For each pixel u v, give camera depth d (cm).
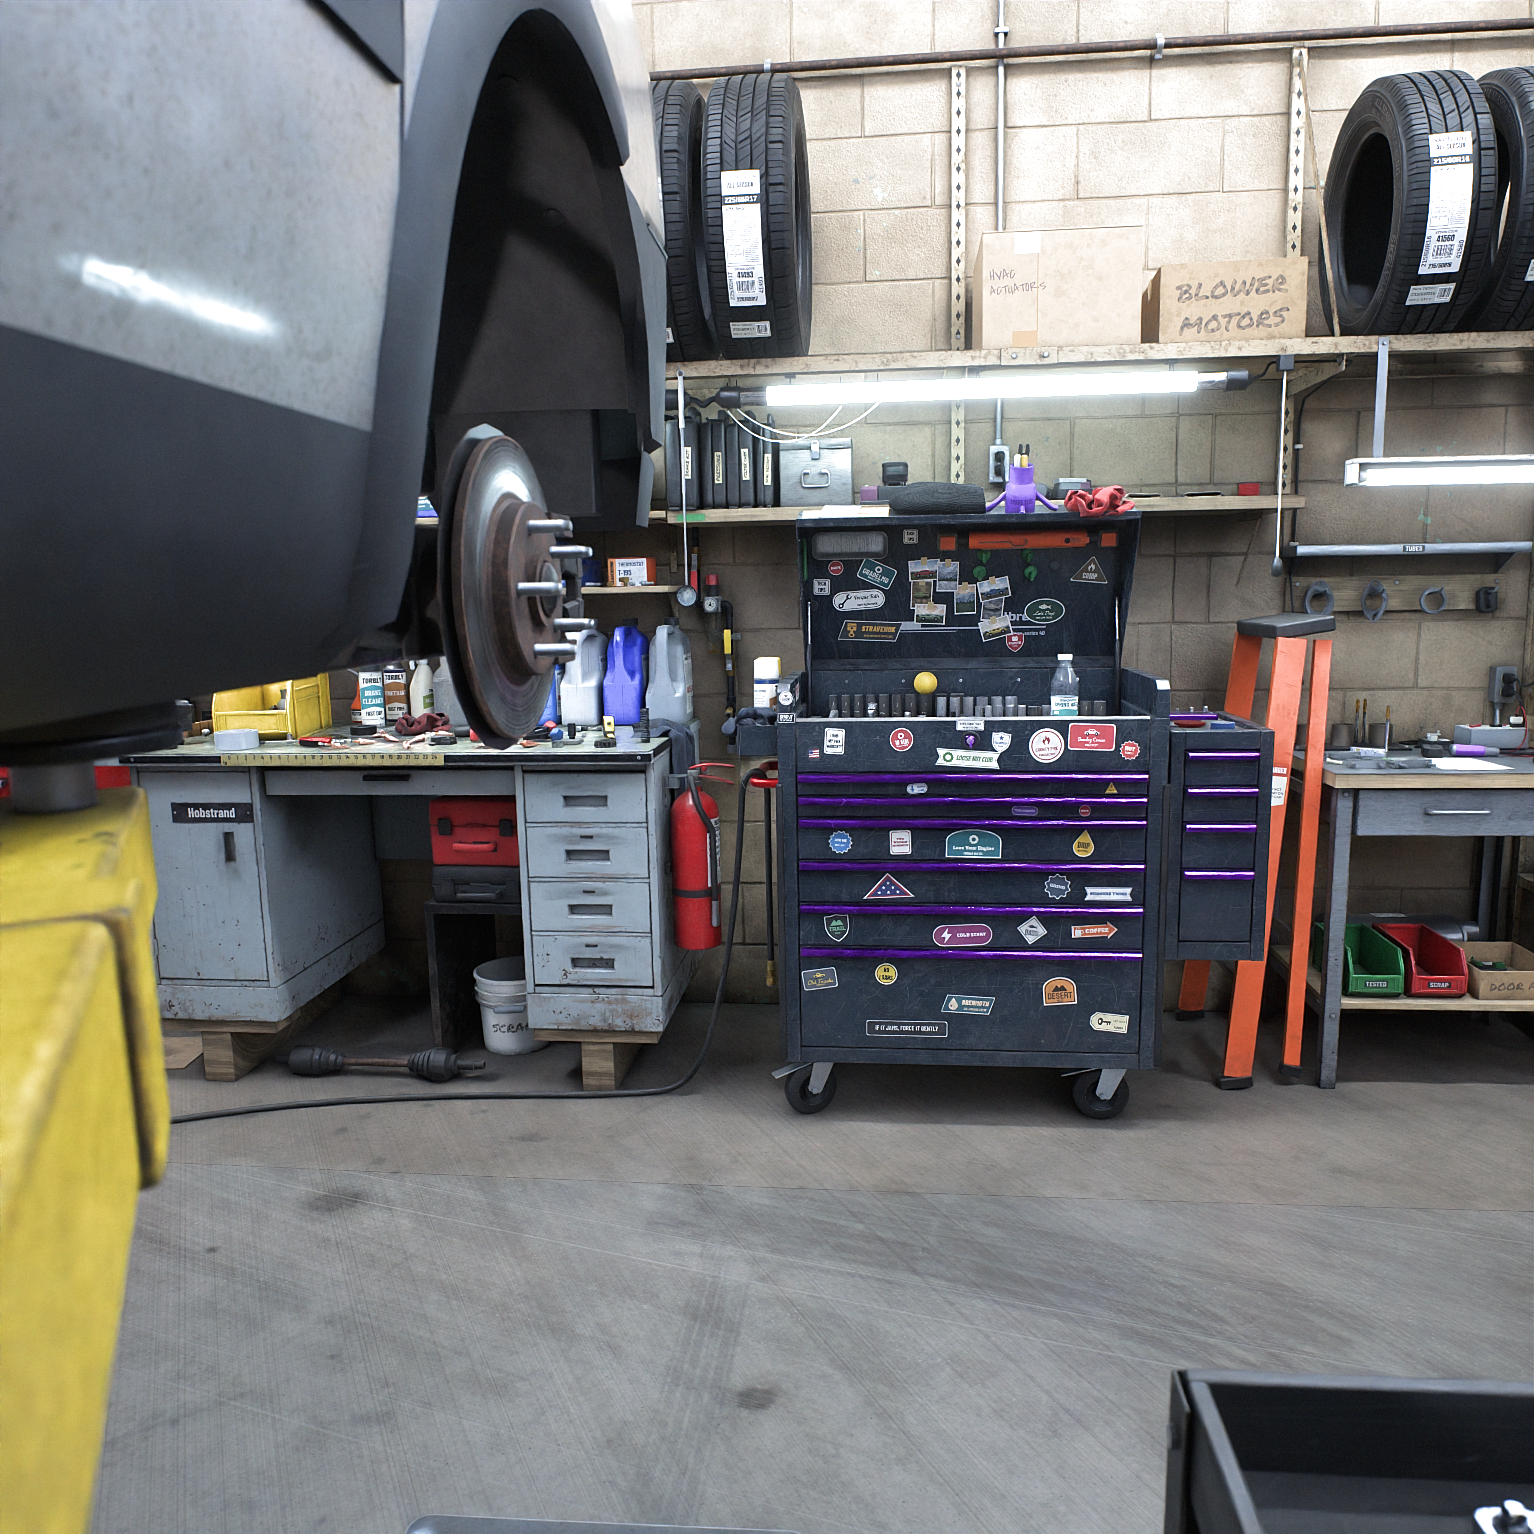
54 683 45.3
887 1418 190.2
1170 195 330.3
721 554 360.0
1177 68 324.7
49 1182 22.0
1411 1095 303.8
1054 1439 184.5
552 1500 174.1
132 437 42.9
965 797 277.5
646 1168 274.8
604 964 310.0
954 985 286.1
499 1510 172.3
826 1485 176.1
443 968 335.8
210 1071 327.9
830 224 341.3
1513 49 314.6
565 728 343.6
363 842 372.2
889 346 345.0
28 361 37.0
